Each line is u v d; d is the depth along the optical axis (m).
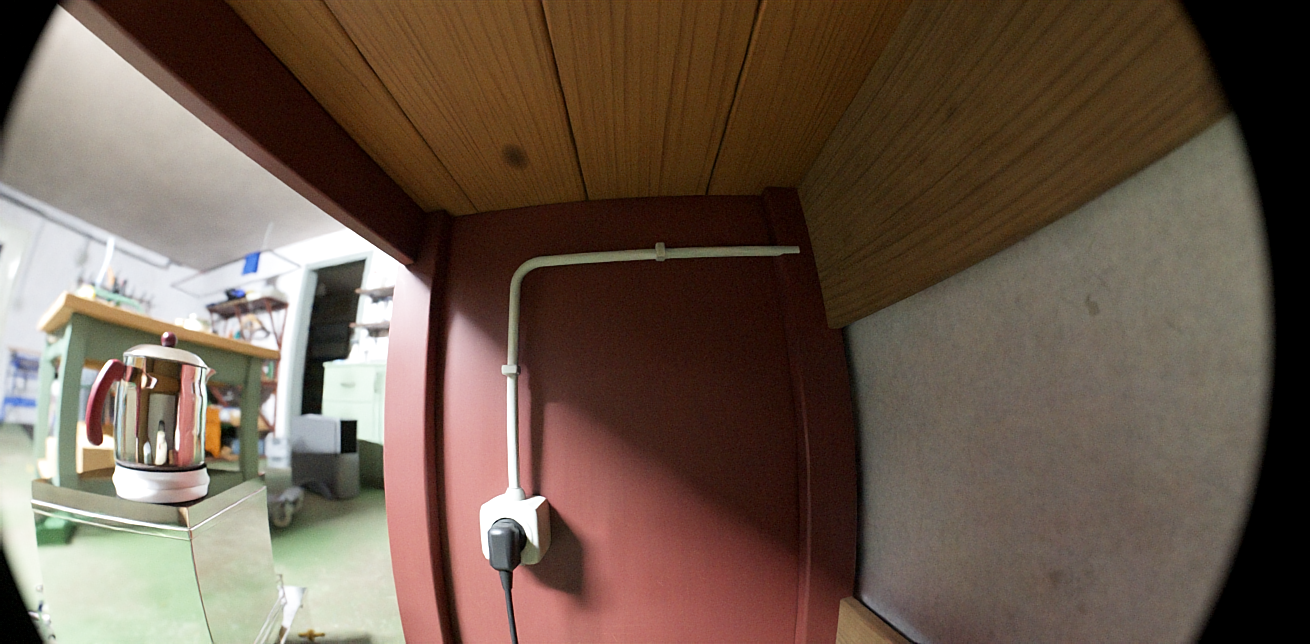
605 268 0.405
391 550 0.320
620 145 0.331
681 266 0.401
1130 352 0.067
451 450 0.366
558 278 0.405
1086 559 0.071
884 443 0.299
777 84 0.246
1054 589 0.085
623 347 0.383
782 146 0.326
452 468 0.361
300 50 0.153
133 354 0.162
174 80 0.077
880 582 0.268
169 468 0.178
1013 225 0.120
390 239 0.340
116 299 0.646
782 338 0.377
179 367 0.211
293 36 0.140
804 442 0.333
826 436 0.329
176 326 0.552
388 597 0.685
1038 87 0.078
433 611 0.302
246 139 0.147
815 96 0.253
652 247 0.408
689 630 0.309
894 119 0.201
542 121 0.290
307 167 0.210
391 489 0.336
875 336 0.318
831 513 0.310
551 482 0.354
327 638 0.444
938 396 0.226
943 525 0.201
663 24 0.197
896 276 0.236
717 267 0.399
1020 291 0.143
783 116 0.283
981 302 0.179
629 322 0.389
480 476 0.358
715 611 0.313
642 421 0.365
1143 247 0.055
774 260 0.396
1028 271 0.135
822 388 0.341
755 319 0.383
